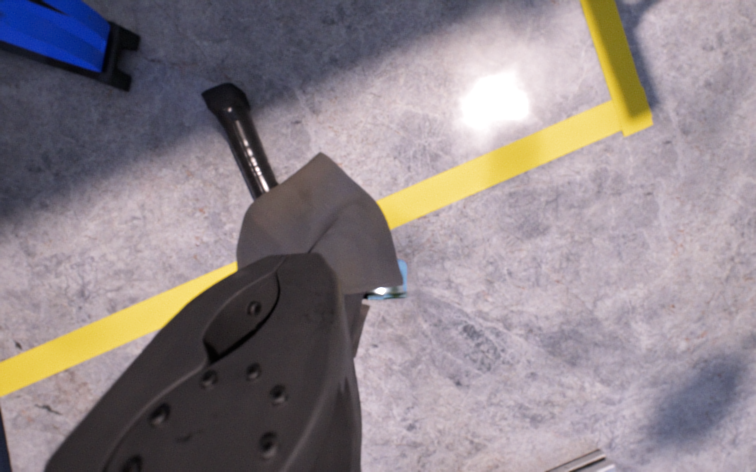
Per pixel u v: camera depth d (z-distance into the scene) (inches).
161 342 3.80
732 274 12.09
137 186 10.73
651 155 11.41
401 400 12.07
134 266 11.04
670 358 12.38
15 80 10.19
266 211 9.41
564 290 11.86
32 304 11.03
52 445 11.65
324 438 3.12
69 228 10.79
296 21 10.36
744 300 12.24
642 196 11.57
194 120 10.57
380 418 12.12
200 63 10.38
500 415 12.33
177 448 2.68
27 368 11.28
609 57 10.93
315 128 10.78
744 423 12.87
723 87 11.24
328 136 10.83
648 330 12.20
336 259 7.92
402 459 12.36
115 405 3.08
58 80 10.24
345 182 10.94
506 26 10.67
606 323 12.09
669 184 11.57
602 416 12.54
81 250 10.89
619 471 12.86
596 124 11.18
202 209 10.92
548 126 11.12
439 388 12.09
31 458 11.68
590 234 11.65
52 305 11.07
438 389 12.09
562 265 11.74
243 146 9.61
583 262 11.76
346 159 10.94
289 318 4.06
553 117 11.10
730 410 12.77
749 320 12.34
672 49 11.01
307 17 10.36
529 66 10.86
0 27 9.00
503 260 11.61
